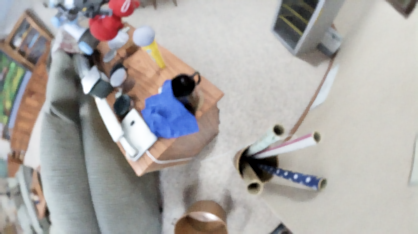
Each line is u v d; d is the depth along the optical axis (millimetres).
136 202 617
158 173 1077
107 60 468
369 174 151
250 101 1196
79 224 255
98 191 415
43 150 256
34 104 1342
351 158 254
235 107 1191
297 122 1069
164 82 471
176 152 584
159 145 421
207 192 1002
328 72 1108
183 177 1054
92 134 513
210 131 813
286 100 1169
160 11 1810
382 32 228
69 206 259
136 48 548
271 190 588
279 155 913
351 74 546
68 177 316
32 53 939
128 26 656
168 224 928
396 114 126
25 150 1266
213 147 1108
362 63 437
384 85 208
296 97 1168
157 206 835
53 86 395
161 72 504
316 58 1288
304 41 1059
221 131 1141
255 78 1259
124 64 546
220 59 1357
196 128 432
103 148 543
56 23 239
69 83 503
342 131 387
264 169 687
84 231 256
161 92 370
